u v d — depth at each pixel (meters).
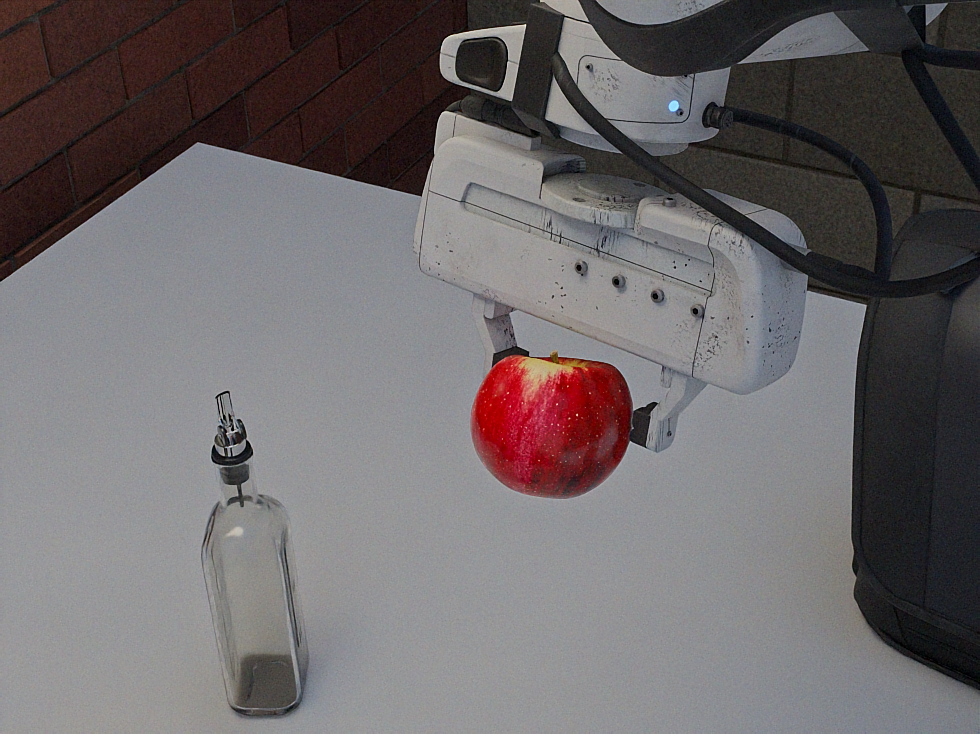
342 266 1.580
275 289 1.550
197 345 1.476
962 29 2.115
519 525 1.258
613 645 1.149
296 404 1.397
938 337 1.036
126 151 1.806
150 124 1.833
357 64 2.223
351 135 2.248
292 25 2.046
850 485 1.284
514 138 0.757
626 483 1.295
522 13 2.422
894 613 1.123
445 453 1.335
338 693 1.120
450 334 1.477
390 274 1.565
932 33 2.135
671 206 0.694
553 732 1.085
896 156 2.259
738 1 0.532
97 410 1.400
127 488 1.311
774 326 0.687
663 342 0.714
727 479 1.295
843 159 0.738
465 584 1.205
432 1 2.368
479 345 1.461
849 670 1.122
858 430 1.081
